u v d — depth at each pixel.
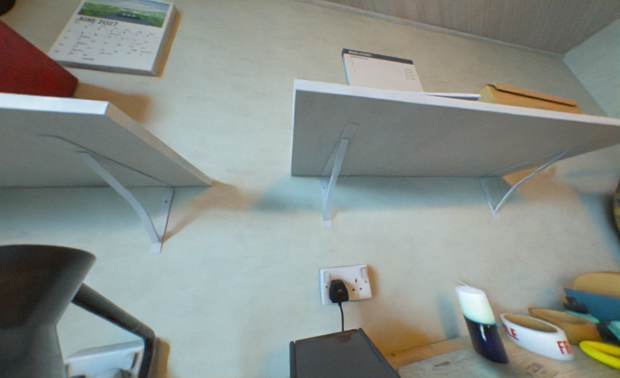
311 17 0.768
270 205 0.443
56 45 0.459
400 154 0.390
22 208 0.345
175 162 0.289
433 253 0.485
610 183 0.771
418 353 0.358
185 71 0.536
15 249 0.088
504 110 0.267
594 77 1.042
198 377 0.311
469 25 0.950
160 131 0.455
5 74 0.331
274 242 0.415
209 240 0.390
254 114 0.531
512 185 0.643
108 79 0.477
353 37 0.777
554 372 0.292
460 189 0.587
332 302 0.344
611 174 0.797
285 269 0.399
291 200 0.459
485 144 0.368
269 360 0.338
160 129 0.457
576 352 0.333
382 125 0.277
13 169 0.277
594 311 0.399
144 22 0.543
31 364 0.075
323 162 0.406
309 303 0.385
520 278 0.512
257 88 0.568
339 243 0.444
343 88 0.214
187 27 0.602
